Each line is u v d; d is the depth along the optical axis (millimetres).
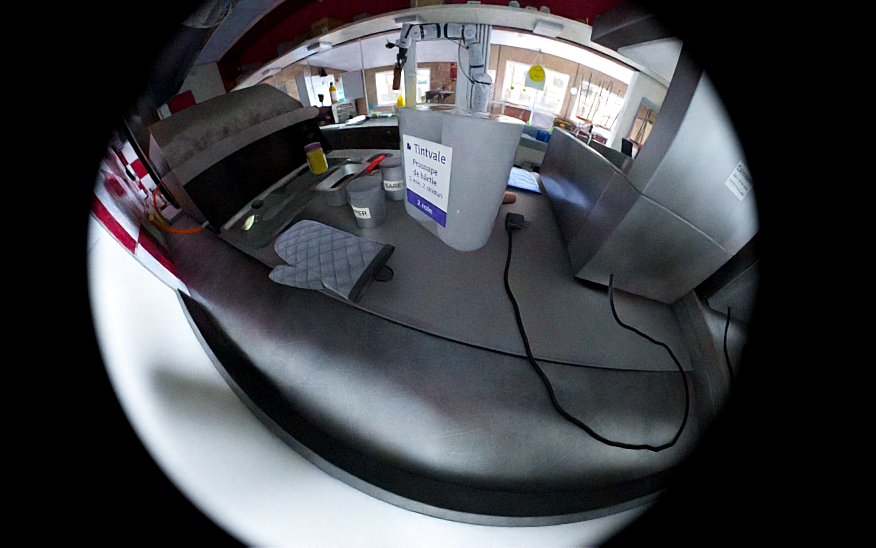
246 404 113
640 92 619
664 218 132
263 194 516
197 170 282
